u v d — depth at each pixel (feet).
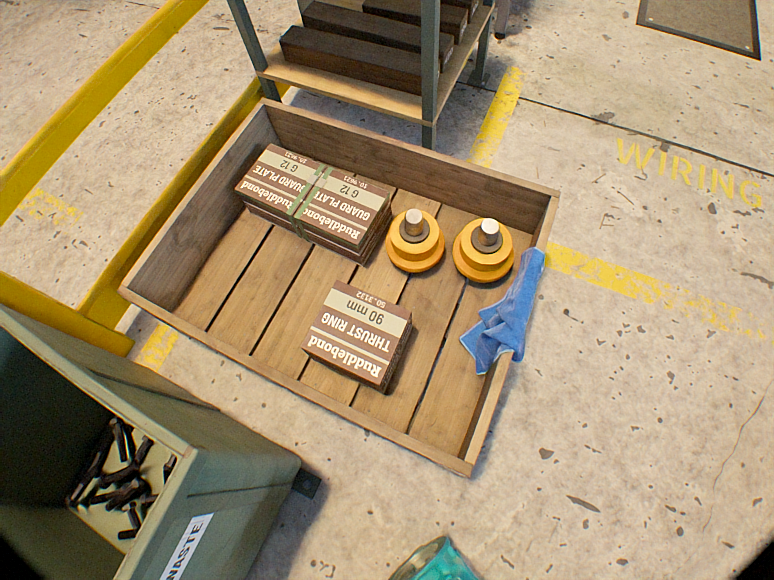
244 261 3.779
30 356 2.541
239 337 3.439
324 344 2.946
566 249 4.127
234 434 2.679
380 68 3.754
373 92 3.909
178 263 3.480
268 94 4.414
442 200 3.886
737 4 5.846
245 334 3.447
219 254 3.831
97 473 3.135
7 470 2.510
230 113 4.343
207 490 1.854
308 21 4.204
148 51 3.120
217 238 3.863
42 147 2.596
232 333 3.459
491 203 3.591
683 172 4.463
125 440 3.339
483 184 3.421
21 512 2.511
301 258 3.757
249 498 2.337
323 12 4.163
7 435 2.478
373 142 3.602
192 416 2.492
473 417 2.877
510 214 3.603
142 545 1.451
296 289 3.616
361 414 2.512
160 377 3.466
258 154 4.026
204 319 3.533
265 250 3.820
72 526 2.814
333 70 4.027
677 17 5.732
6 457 2.491
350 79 4.014
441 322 3.394
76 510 3.055
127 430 3.380
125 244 3.650
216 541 2.131
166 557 1.667
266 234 3.911
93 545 2.737
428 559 2.548
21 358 2.479
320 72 4.089
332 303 3.090
